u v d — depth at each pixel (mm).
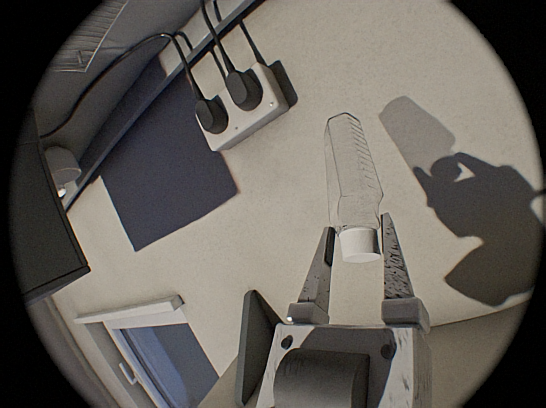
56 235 300
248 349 401
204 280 529
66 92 343
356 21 278
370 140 312
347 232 165
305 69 322
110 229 657
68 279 296
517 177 245
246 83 298
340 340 111
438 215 298
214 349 588
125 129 477
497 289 284
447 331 310
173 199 503
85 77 340
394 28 262
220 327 550
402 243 328
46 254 281
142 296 675
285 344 125
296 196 379
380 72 284
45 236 287
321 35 301
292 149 361
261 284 459
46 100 326
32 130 302
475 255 288
